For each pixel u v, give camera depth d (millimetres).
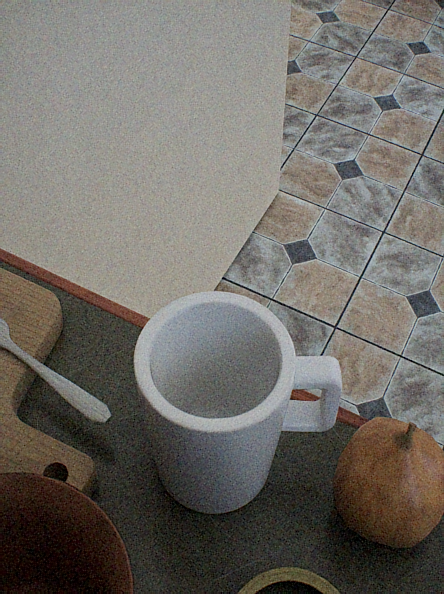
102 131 1184
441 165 2134
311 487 536
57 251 1183
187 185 1526
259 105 1725
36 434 533
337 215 2013
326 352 1764
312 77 2355
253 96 1677
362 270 1906
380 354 1762
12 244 1071
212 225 1709
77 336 608
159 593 491
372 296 1859
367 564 503
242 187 1797
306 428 511
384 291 1868
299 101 2284
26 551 459
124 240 1367
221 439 451
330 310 1833
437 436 1639
